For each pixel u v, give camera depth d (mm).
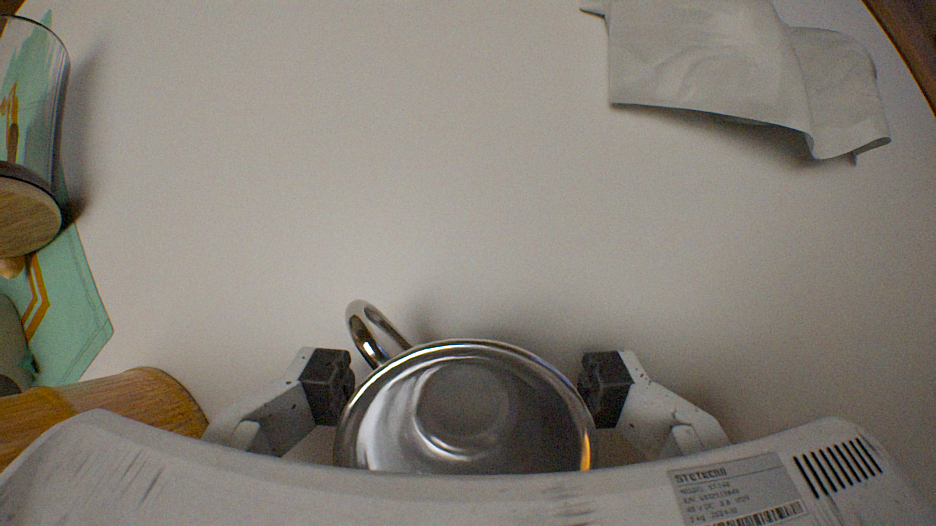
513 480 55
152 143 162
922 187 160
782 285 153
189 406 141
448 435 141
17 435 55
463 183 158
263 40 167
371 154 159
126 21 173
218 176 159
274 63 165
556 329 152
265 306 153
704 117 162
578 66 164
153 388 131
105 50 171
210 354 150
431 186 158
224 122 162
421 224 156
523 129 160
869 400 144
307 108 162
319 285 154
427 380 143
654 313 152
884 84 169
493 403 143
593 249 155
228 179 159
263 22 168
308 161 159
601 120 161
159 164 160
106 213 158
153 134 162
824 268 154
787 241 155
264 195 158
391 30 166
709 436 66
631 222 156
